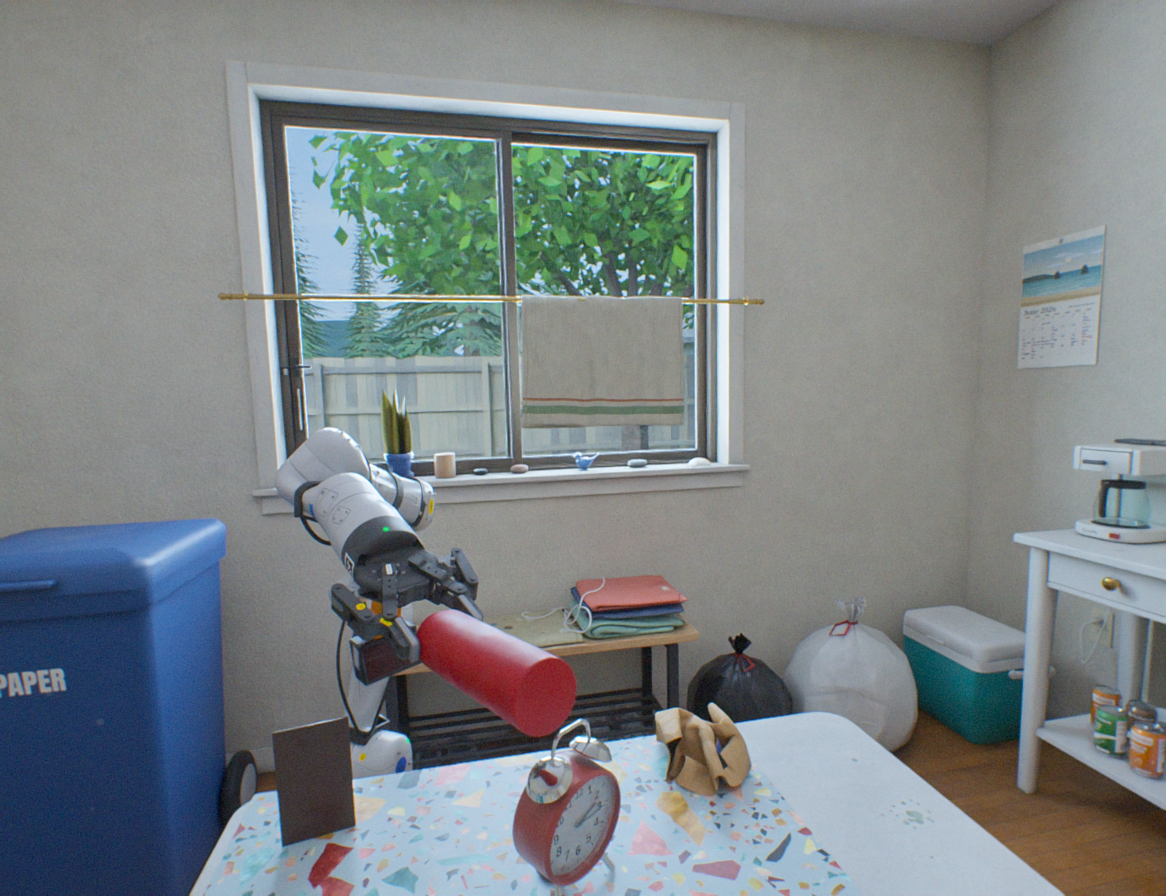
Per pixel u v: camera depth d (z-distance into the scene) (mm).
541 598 2103
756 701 1908
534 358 1915
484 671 441
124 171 1714
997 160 2262
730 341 2148
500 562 2059
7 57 1630
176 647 1385
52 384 1728
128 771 1290
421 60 1850
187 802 1442
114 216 1719
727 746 703
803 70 2115
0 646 1196
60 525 1767
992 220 2294
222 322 1805
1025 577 2228
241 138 1757
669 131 2122
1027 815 1682
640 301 1984
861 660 1962
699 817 635
